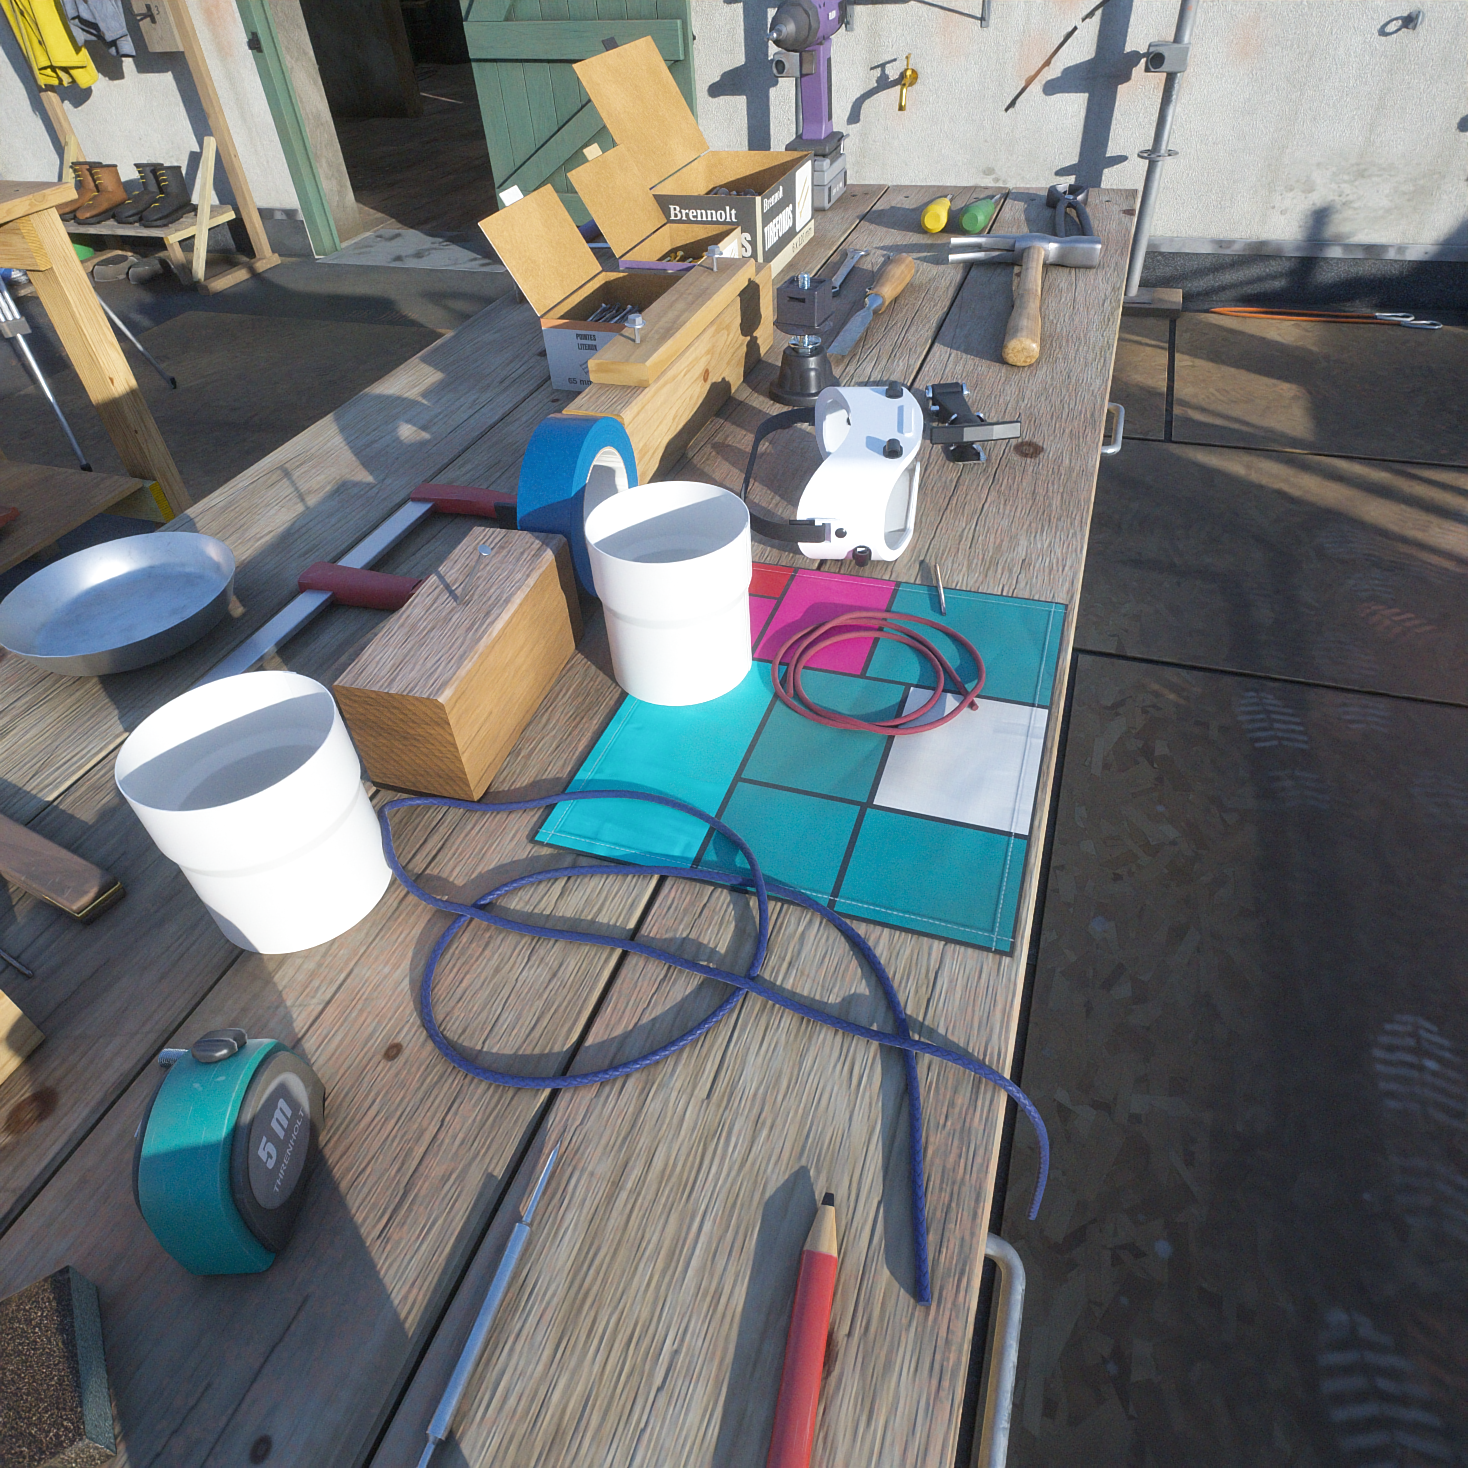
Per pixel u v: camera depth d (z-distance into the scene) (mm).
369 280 4138
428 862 501
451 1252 357
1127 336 3168
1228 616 2011
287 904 443
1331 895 1475
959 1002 423
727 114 3529
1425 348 2958
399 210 5015
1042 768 527
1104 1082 1274
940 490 762
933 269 1165
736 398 916
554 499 595
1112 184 3278
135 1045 430
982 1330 1078
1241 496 2370
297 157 4191
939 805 509
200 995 450
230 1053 349
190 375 3392
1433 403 2679
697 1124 388
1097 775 1692
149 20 3801
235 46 3970
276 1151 352
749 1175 372
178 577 701
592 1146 384
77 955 470
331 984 449
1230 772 1679
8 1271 362
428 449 872
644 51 1194
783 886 474
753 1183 370
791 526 646
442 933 467
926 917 456
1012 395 886
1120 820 1612
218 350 3566
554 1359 330
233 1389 329
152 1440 319
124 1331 344
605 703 589
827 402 757
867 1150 377
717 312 848
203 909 487
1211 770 1686
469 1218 366
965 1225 354
